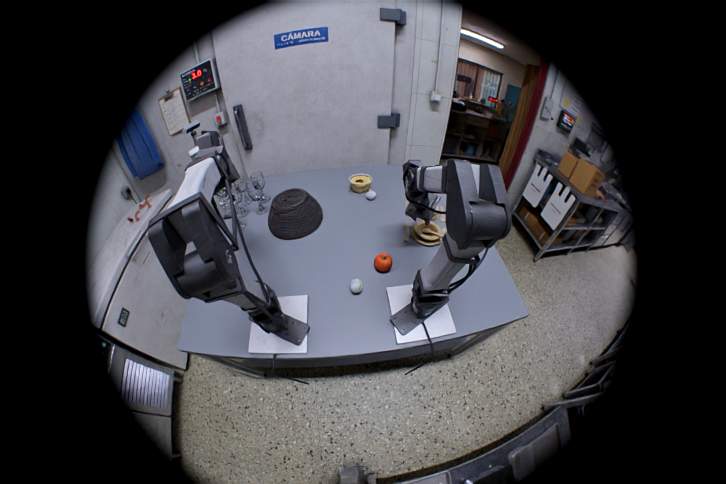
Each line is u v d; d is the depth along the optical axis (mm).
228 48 509
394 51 749
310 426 897
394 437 859
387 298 626
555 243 1487
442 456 751
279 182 1093
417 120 1146
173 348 909
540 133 1122
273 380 1060
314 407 973
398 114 1067
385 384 1067
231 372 1059
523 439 577
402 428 892
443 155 2958
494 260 718
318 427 897
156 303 840
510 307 586
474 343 869
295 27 524
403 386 1055
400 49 737
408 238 778
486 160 2981
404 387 1051
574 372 889
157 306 845
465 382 1035
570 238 1608
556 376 920
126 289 599
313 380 1078
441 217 866
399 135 1235
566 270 1552
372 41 652
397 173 1132
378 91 915
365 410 970
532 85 952
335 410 968
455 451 759
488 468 522
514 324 1250
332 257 729
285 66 711
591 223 1223
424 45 704
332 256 732
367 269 696
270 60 657
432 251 746
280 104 895
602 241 1568
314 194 990
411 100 1027
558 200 1161
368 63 766
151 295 804
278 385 1043
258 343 513
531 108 1009
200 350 489
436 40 665
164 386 702
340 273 686
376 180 1073
